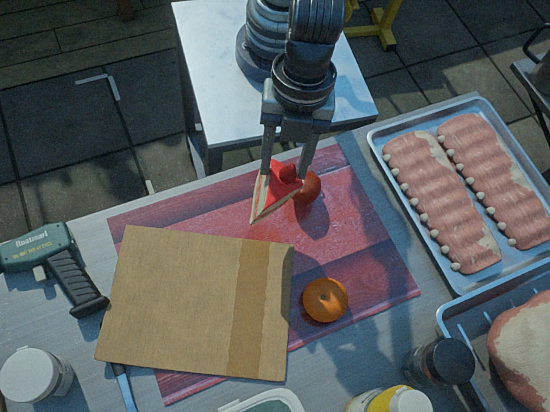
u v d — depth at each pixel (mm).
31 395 571
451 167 864
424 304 773
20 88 1922
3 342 685
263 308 736
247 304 736
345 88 1119
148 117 1924
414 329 753
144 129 1899
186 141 1743
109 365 686
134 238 762
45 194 1739
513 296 794
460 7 2383
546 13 2427
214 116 1049
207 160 1093
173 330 708
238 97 1077
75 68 1989
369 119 1108
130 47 2065
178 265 751
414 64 2197
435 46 2251
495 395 723
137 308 710
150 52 2066
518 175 861
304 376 707
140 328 699
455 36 2293
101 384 675
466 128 899
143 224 779
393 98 2093
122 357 674
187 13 1169
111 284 736
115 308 699
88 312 695
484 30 2330
